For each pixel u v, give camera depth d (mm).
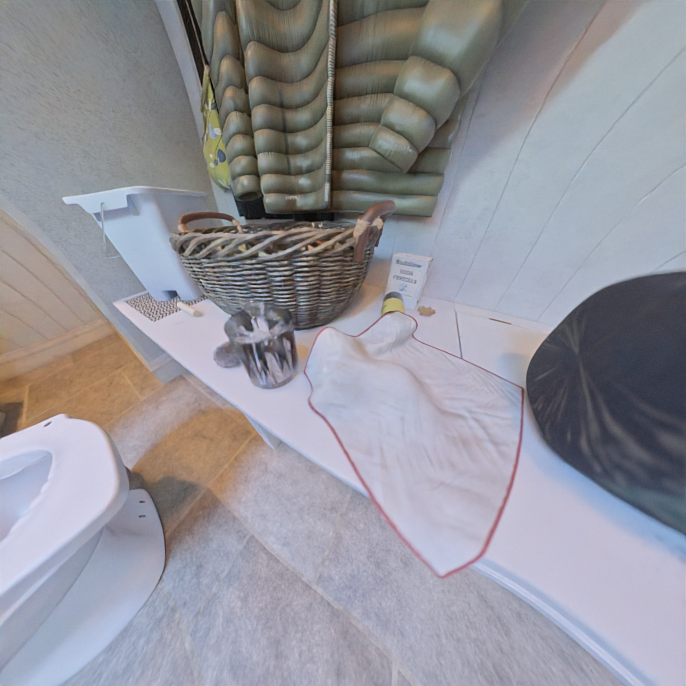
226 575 363
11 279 782
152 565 341
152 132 518
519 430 218
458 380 294
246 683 261
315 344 273
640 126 239
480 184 372
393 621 310
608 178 270
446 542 139
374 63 281
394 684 261
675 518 111
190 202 501
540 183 317
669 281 124
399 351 356
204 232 452
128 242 436
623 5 215
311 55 299
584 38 227
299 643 289
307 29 283
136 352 856
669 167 246
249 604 328
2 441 283
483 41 191
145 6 438
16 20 344
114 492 235
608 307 155
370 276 660
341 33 269
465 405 254
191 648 283
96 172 449
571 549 126
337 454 205
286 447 631
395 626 305
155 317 483
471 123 318
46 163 382
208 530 432
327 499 506
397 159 321
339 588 354
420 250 526
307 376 285
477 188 379
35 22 354
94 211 358
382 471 188
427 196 390
